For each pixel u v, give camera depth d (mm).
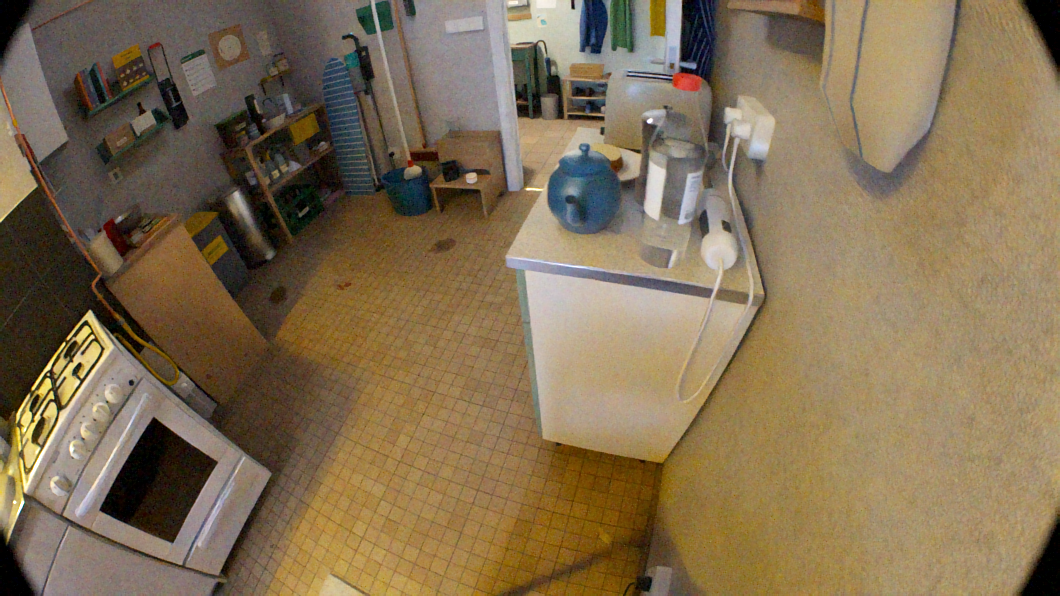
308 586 824
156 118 1320
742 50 651
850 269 269
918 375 155
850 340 255
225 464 857
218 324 1299
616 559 895
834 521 202
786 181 446
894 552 120
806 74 351
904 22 98
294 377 1465
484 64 1897
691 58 1093
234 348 1398
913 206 174
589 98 3342
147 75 1090
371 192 2648
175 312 1072
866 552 147
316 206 2624
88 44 682
